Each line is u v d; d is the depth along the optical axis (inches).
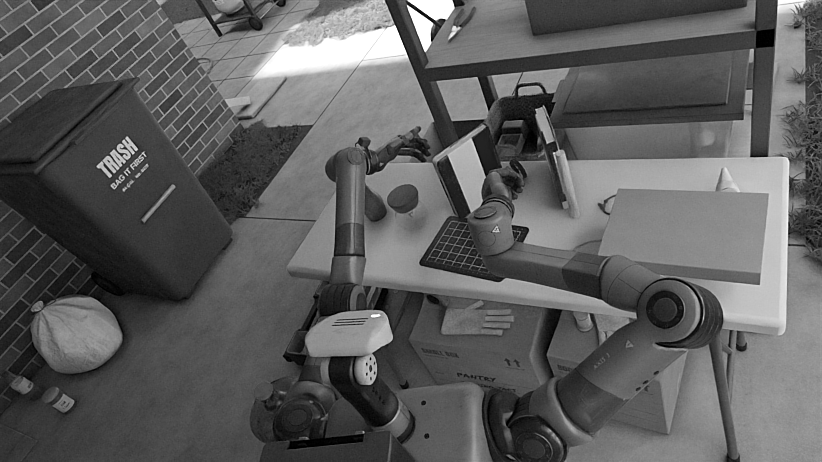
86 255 114.06
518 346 66.97
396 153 59.00
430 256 57.86
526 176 59.94
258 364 97.45
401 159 124.21
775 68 100.47
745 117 63.84
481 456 34.24
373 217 64.36
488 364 70.64
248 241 123.87
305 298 104.62
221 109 156.01
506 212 40.37
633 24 51.03
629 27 50.93
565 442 34.31
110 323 111.89
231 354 101.55
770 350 68.40
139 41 134.86
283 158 143.44
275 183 136.50
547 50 53.28
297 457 28.20
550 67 53.72
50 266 120.31
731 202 43.89
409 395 38.31
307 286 106.70
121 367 110.14
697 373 69.64
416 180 67.70
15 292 114.90
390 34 171.81
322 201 124.13
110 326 111.66
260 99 170.38
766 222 43.00
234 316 108.38
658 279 31.71
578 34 53.23
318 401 42.34
